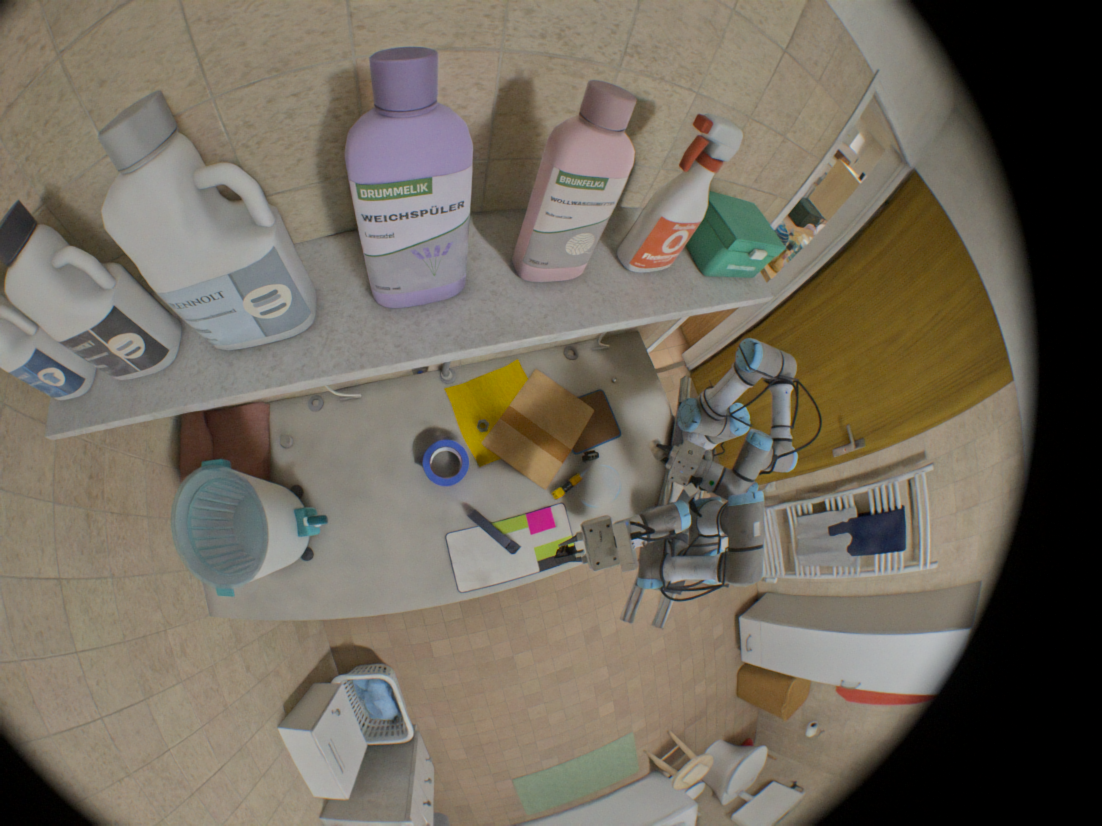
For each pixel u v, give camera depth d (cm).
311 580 70.3
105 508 41.5
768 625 93.9
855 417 74.2
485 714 112.5
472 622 137.5
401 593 70.8
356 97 26.3
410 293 35.4
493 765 94.2
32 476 23.6
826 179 71.9
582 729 104.3
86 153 16.1
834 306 82.8
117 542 41.4
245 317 29.7
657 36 20.9
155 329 29.8
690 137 35.2
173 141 14.6
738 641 118.3
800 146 32.7
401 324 37.3
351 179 22.3
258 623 82.6
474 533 77.9
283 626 97.0
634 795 60.2
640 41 22.0
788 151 34.6
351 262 40.9
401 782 60.5
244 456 80.7
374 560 74.0
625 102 18.7
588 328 38.3
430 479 78.9
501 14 20.0
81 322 20.1
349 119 28.5
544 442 87.7
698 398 70.4
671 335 212.0
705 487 55.3
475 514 77.7
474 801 78.2
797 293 105.6
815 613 70.9
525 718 110.7
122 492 48.6
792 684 57.9
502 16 20.2
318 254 41.4
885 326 55.3
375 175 21.5
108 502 43.0
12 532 14.6
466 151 21.8
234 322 29.9
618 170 24.9
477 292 39.5
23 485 20.8
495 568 74.2
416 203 24.7
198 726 30.8
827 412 91.5
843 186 63.8
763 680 80.8
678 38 20.5
